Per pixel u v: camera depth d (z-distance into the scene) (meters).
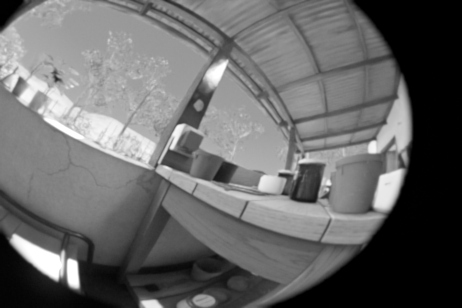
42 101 0.219
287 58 0.929
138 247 0.231
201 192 0.197
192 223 0.193
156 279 0.154
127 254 0.229
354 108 0.758
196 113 0.524
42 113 0.236
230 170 0.392
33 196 0.136
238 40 0.980
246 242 0.101
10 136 0.116
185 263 0.375
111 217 0.284
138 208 0.344
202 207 0.206
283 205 0.115
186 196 0.258
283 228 0.070
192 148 0.395
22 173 0.131
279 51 0.907
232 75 1.408
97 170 0.299
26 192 0.120
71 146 0.264
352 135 1.264
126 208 0.322
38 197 0.149
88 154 0.291
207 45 1.158
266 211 0.100
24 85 0.161
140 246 0.236
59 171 0.227
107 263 0.173
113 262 0.193
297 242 0.053
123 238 0.277
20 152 0.142
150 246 0.253
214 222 0.164
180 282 0.152
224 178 0.386
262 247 0.079
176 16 0.839
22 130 0.156
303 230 0.051
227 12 0.679
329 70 0.687
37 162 0.183
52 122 0.251
